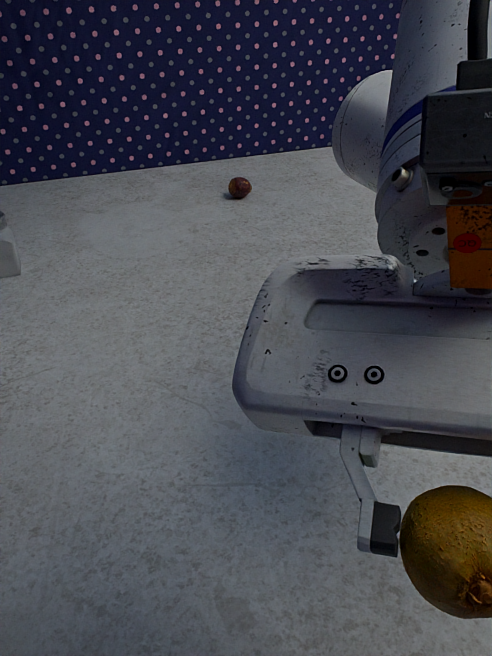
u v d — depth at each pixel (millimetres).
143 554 511
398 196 261
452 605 209
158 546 517
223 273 916
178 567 500
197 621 462
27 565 503
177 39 1184
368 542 221
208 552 512
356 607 470
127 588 485
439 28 282
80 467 593
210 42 1207
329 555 509
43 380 706
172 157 1313
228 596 479
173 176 1266
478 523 212
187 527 533
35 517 544
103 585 488
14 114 1164
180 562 504
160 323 804
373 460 241
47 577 494
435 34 283
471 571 205
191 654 441
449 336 241
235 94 1281
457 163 167
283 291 265
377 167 474
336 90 1349
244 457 602
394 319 252
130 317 817
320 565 501
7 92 1139
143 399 677
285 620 462
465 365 231
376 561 503
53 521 540
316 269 261
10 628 459
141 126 1255
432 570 210
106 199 1165
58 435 630
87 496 563
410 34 304
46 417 654
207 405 667
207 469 589
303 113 1354
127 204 1143
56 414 657
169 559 507
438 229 266
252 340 260
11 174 1224
